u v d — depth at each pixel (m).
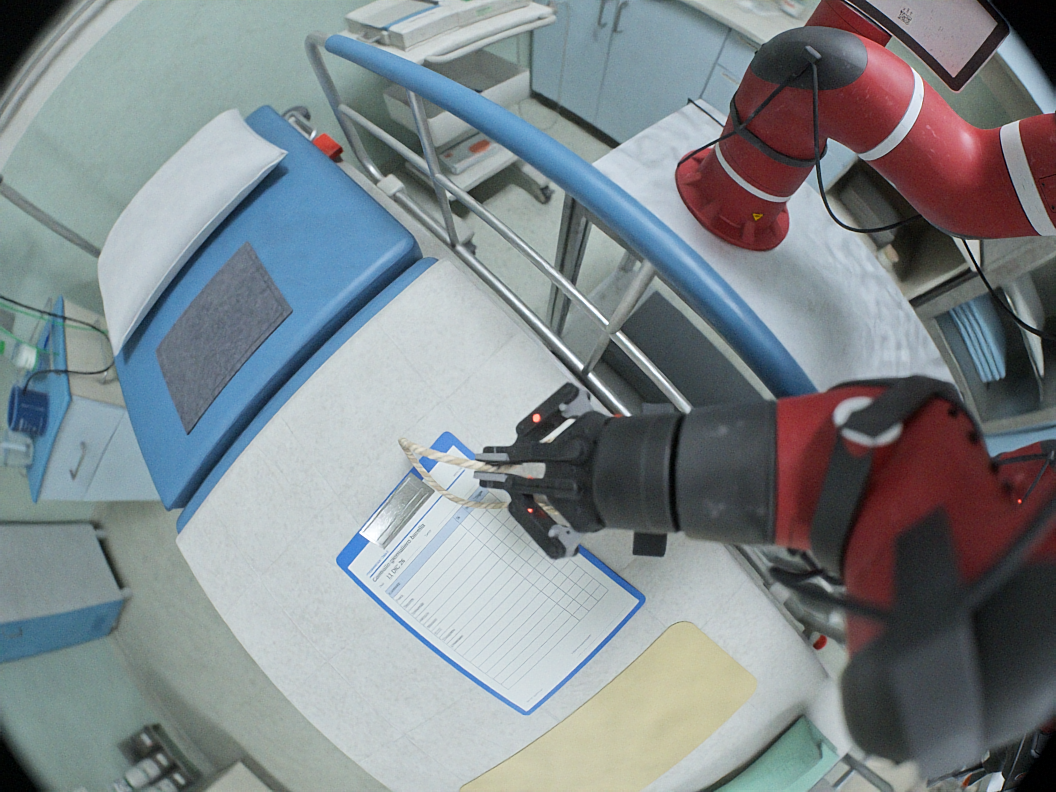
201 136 0.440
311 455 0.454
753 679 0.405
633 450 0.209
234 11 0.383
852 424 0.117
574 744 0.393
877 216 0.819
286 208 0.515
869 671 0.058
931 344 0.474
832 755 0.351
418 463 0.427
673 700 0.404
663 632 0.422
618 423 0.231
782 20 0.595
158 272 0.433
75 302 0.596
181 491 0.450
